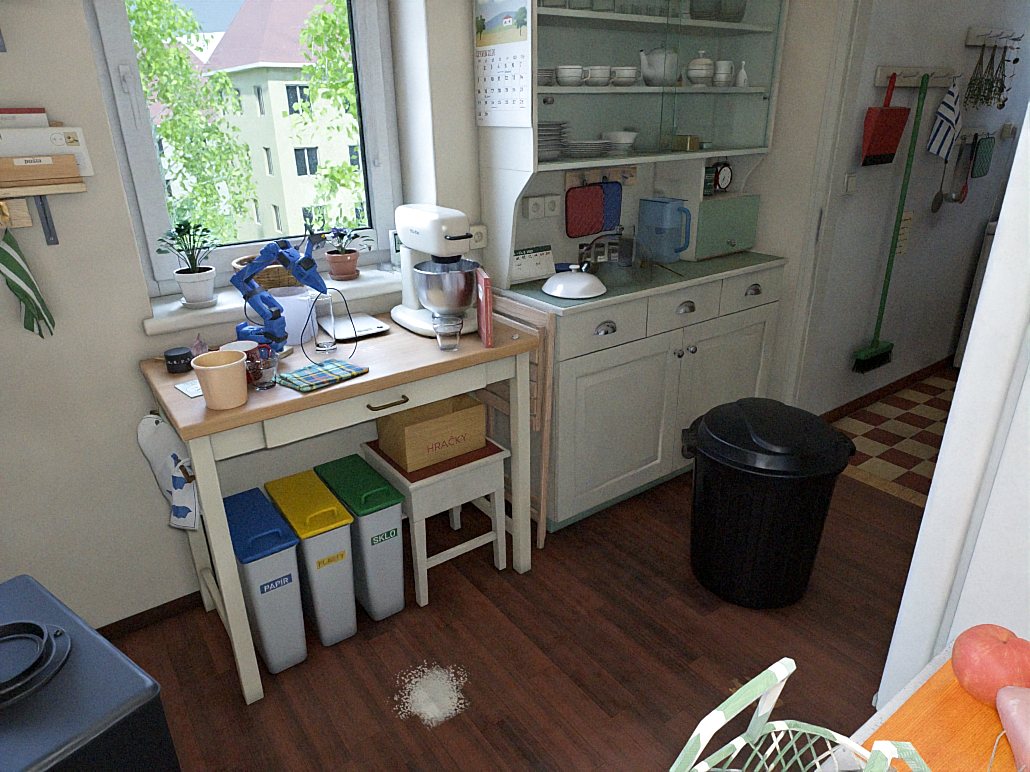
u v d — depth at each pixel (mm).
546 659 1931
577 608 2125
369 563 1986
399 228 2073
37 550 1840
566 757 1639
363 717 1757
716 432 2023
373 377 1699
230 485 2108
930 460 2959
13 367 1682
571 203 2489
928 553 853
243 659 1748
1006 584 786
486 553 2394
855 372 3206
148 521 1992
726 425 2041
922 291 3478
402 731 1715
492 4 2014
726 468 1940
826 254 2764
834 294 2971
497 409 2399
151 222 1950
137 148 1876
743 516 1988
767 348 2872
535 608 2128
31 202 1604
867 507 2625
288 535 1798
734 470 1923
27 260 1633
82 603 1953
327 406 1662
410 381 1756
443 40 2076
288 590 1824
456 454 2102
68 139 1537
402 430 1971
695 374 2637
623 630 2032
